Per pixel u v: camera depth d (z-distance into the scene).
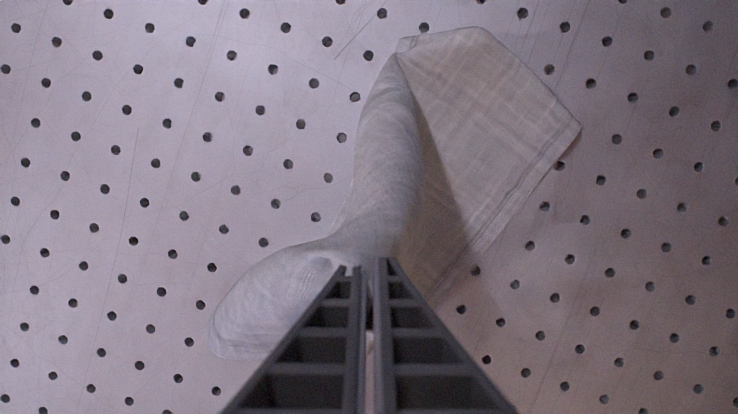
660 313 0.295
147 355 0.307
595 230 0.291
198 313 0.304
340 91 0.288
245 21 0.285
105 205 0.299
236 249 0.299
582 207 0.290
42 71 0.292
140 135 0.294
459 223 0.292
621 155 0.286
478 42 0.267
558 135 0.279
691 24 0.278
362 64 0.286
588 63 0.282
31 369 0.311
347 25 0.284
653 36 0.279
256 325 0.154
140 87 0.291
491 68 0.273
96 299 0.305
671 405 0.300
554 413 0.303
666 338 0.296
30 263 0.304
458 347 0.081
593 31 0.280
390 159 0.167
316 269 0.121
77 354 0.309
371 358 0.303
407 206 0.148
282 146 0.292
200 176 0.307
